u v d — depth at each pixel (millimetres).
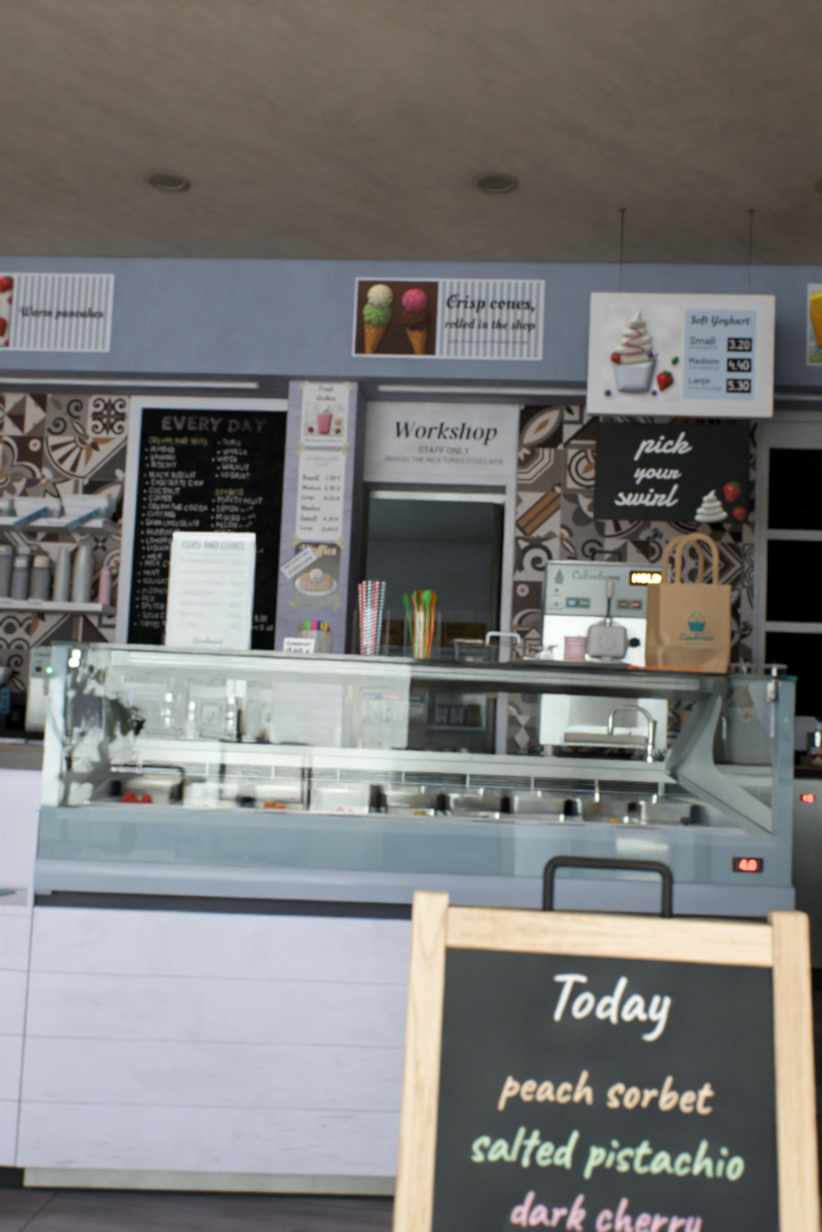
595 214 5184
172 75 4205
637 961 1437
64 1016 2615
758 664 5958
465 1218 1364
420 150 4675
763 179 4788
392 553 12722
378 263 5807
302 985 2647
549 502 6090
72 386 6188
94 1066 2610
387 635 12245
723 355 5007
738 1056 1397
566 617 4882
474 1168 1379
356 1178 2692
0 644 6264
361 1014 2649
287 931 2655
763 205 5022
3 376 6057
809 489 6034
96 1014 2619
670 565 4843
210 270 5874
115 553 6255
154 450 6274
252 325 5832
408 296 5775
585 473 6088
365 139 4606
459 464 6137
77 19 3888
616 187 4917
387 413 6190
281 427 6228
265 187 5065
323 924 2660
